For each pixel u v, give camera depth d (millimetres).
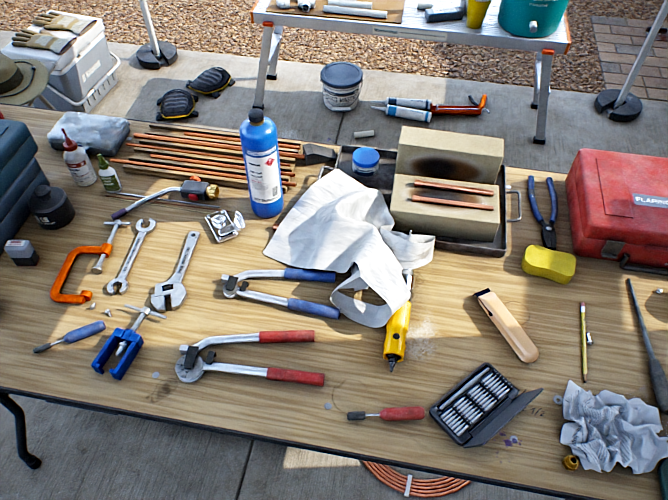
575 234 1171
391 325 1016
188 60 2950
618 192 1145
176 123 2616
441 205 1171
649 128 2598
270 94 2761
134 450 1647
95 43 2586
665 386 961
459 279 1134
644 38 3097
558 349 1032
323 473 1606
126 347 1017
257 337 1029
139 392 977
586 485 879
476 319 1073
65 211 1205
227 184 1298
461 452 912
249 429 936
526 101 2728
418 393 977
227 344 1038
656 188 1155
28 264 1146
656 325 1065
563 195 1286
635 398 967
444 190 1199
